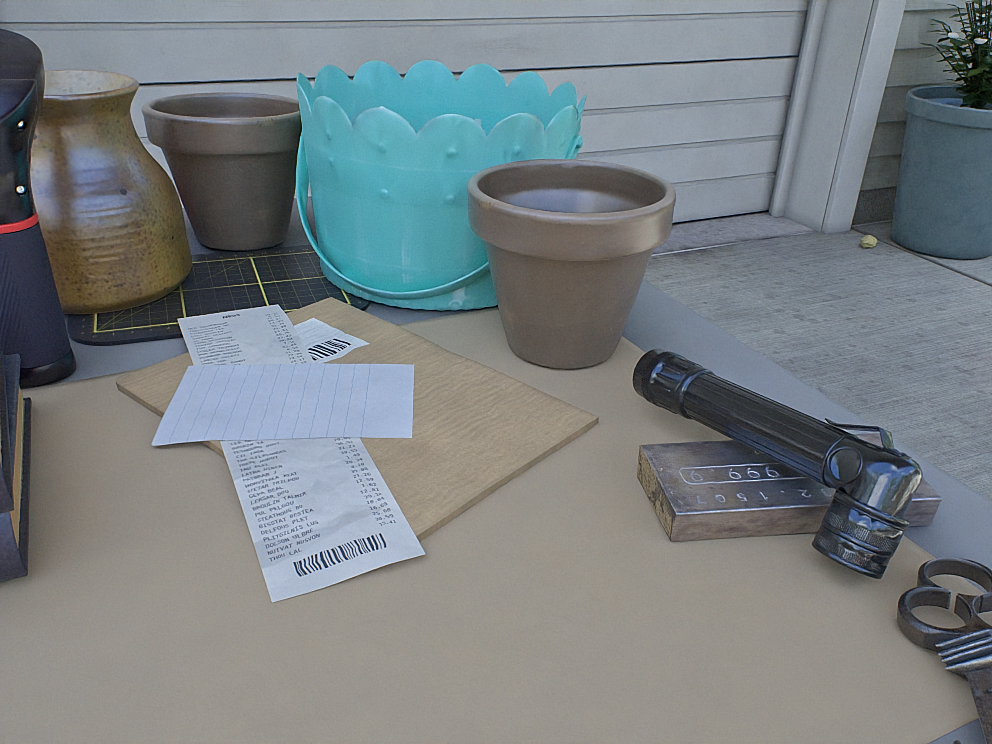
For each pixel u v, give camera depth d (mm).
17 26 2021
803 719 290
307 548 353
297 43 2277
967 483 1726
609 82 2708
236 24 2204
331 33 2301
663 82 2790
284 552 352
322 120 529
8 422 370
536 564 352
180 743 273
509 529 371
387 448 413
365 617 323
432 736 279
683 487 373
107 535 360
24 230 434
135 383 461
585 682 300
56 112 492
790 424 371
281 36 2254
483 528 371
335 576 339
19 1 1997
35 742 273
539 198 529
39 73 424
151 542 356
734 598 339
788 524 370
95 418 438
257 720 281
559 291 462
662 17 2693
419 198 522
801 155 3068
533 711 288
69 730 277
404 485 388
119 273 528
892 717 292
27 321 448
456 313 565
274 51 2262
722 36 2807
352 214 544
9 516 318
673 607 333
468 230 536
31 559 346
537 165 523
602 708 290
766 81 2957
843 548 337
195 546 354
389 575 343
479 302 567
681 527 362
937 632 311
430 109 670
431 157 508
